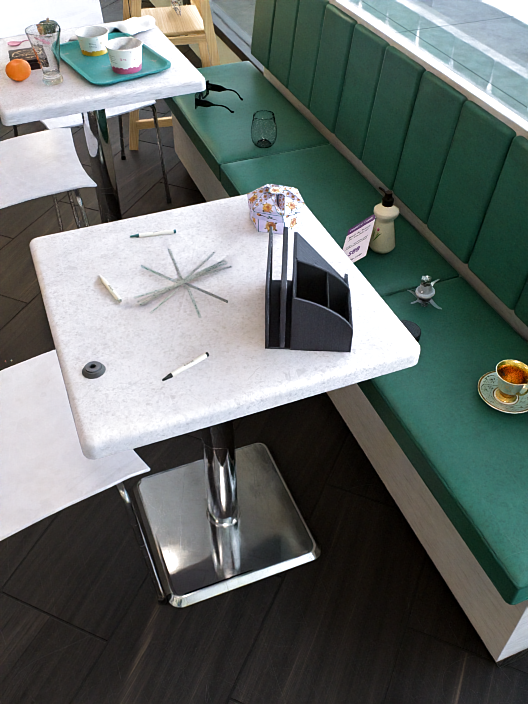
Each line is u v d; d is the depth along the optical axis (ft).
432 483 4.624
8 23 8.387
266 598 5.420
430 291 5.589
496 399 4.922
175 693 4.899
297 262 3.810
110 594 5.441
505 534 4.157
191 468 6.216
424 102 6.135
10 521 4.209
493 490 4.390
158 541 5.680
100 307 4.078
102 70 6.621
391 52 6.469
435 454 4.605
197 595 5.364
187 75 6.556
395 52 6.424
